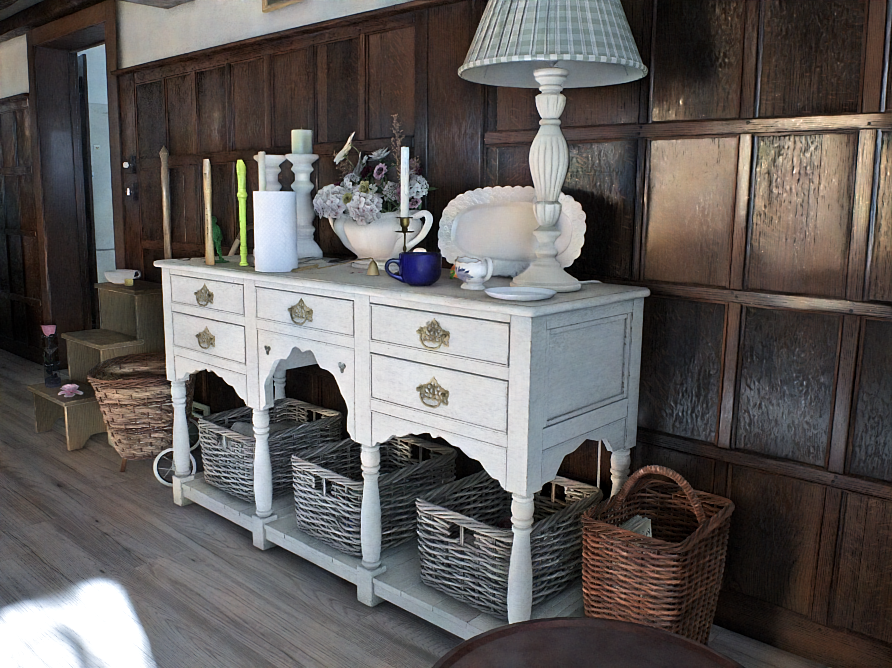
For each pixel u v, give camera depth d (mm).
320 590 2174
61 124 4661
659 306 2024
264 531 2406
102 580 2203
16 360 5102
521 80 2014
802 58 1713
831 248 1722
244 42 3015
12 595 2103
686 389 1998
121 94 3829
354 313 1989
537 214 1860
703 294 1927
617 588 1720
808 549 1831
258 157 2729
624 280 2074
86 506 2728
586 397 1838
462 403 1775
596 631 957
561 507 2255
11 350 5326
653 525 1992
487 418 1730
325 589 2180
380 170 2272
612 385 1924
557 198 1855
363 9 2657
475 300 1696
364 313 1964
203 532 2537
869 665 1751
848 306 1702
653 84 1960
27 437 3489
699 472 2000
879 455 1703
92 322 4992
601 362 1871
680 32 1897
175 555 2369
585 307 1737
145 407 2843
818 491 1801
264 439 2380
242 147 3194
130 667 1793
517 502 1706
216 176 3351
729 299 1884
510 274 2131
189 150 3479
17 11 4382
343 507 2169
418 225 2301
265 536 2411
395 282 2011
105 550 2391
